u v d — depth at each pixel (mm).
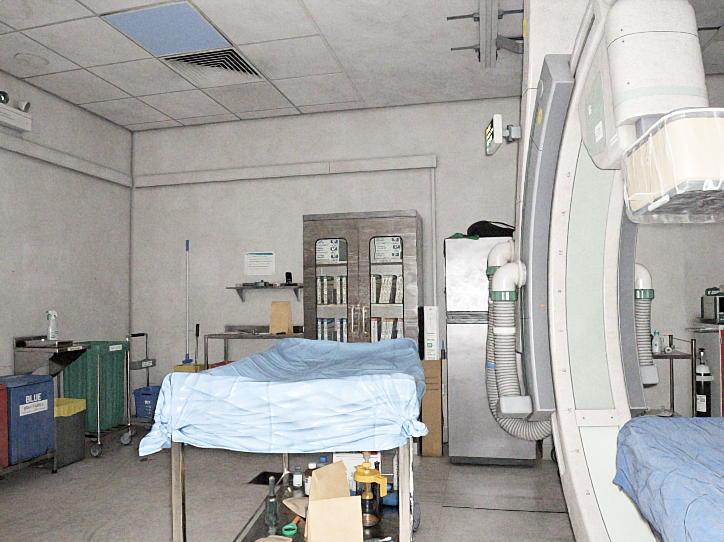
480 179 4510
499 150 4485
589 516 1689
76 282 4483
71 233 4434
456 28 3310
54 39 3318
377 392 1444
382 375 1455
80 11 3002
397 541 2069
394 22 3233
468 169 4535
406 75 4030
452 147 4571
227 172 4963
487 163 4502
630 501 1725
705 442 1159
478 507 3046
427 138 4620
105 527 2781
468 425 3823
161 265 5130
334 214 4289
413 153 4642
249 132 4983
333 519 1782
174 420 1478
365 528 2195
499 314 2125
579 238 2020
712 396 3581
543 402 1982
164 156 5169
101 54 3561
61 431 3795
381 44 3522
